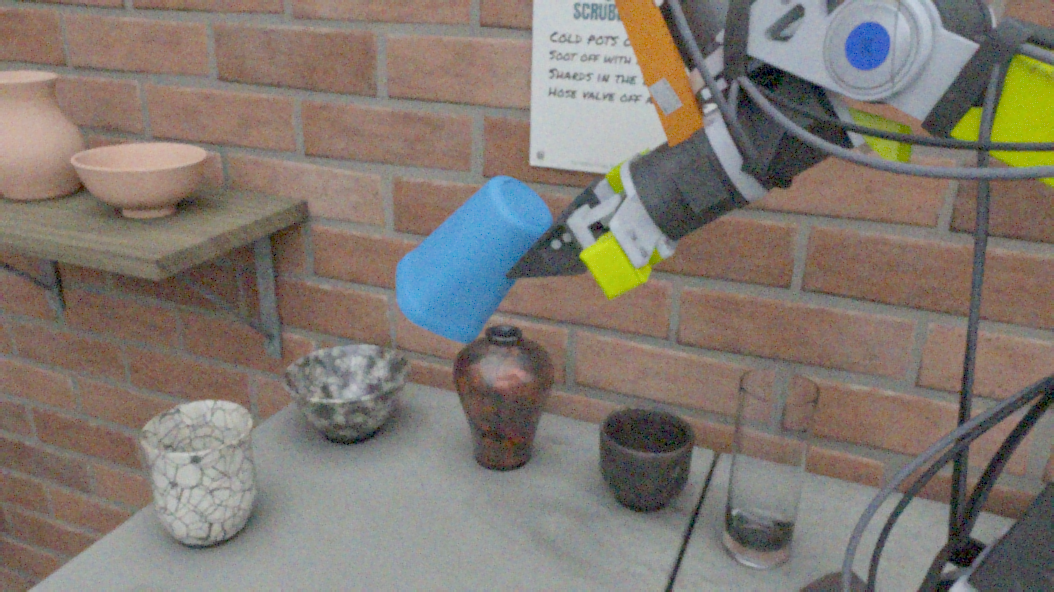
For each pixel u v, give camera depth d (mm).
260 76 945
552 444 879
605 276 432
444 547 723
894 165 333
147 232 846
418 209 926
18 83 892
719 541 739
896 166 333
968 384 420
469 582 684
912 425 796
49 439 1338
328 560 706
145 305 1151
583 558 714
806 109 387
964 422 432
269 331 1064
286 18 910
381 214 949
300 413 930
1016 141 347
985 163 358
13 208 914
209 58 968
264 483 806
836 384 811
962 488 453
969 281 733
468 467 837
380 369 923
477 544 728
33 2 1041
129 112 1041
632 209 450
